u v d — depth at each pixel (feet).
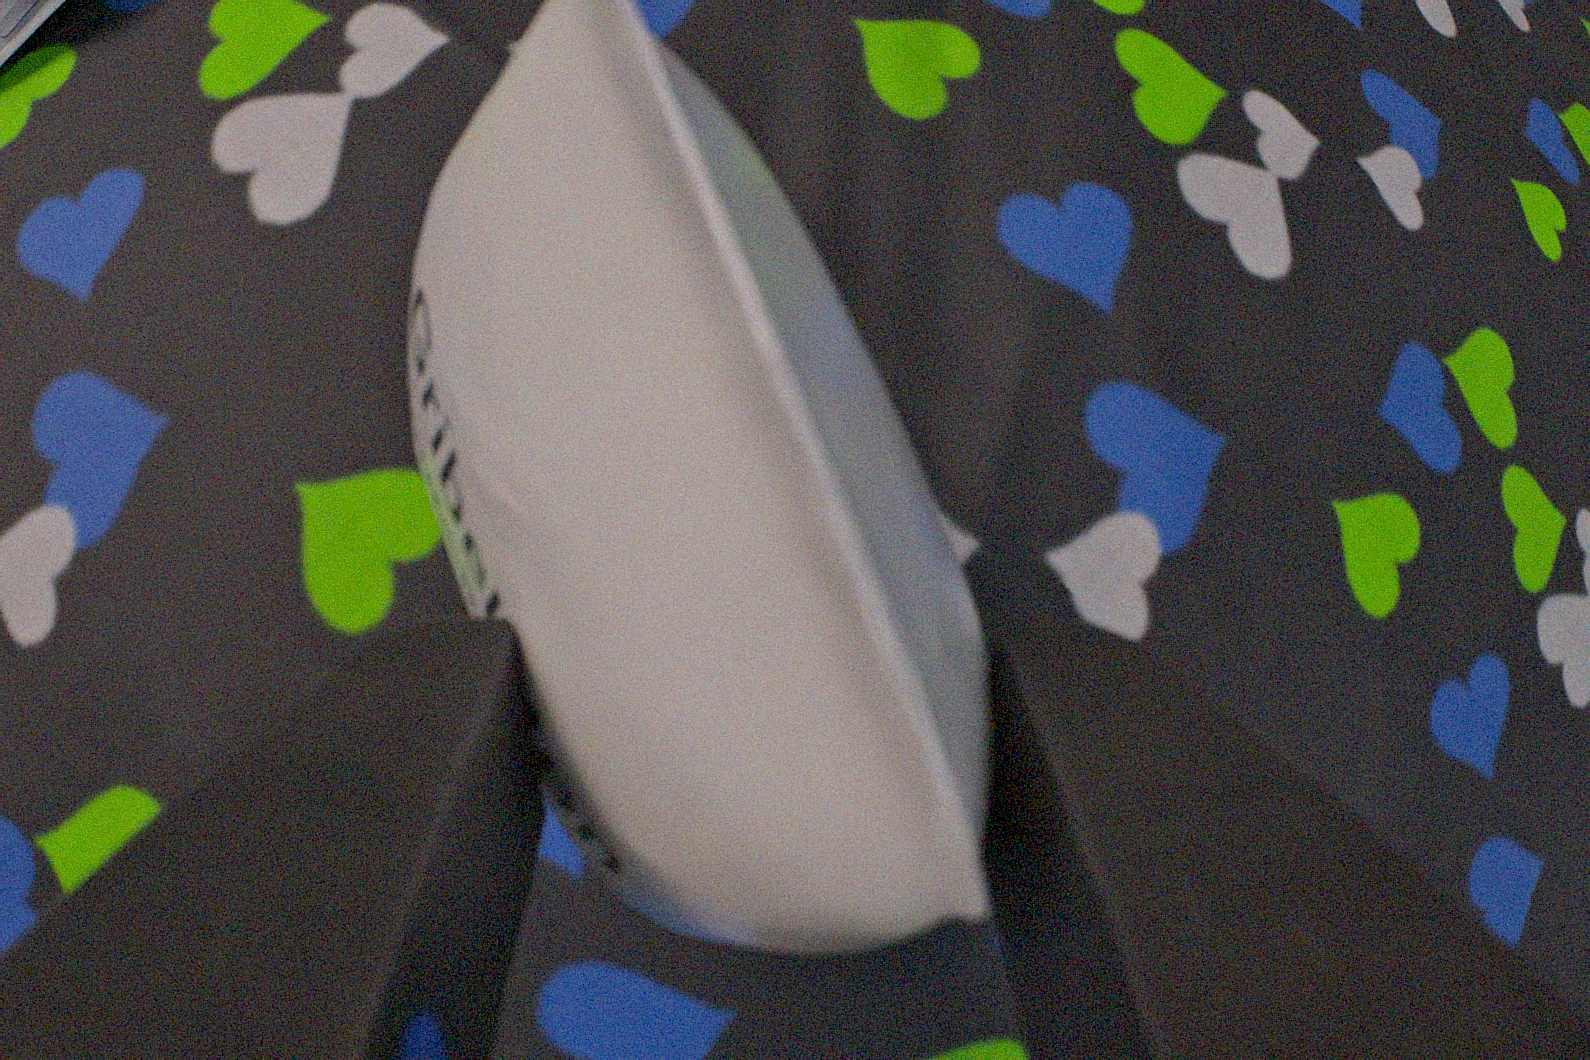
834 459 0.232
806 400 0.231
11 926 0.535
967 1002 0.664
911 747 0.195
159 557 0.607
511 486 0.286
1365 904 0.203
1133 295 0.780
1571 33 1.051
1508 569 0.826
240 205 0.655
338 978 0.179
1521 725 0.802
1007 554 0.722
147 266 0.633
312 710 0.264
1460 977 0.178
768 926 0.280
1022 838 0.282
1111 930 0.203
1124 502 0.747
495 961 0.266
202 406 0.629
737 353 0.207
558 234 0.248
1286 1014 0.176
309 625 0.623
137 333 0.625
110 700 0.583
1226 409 0.780
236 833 0.215
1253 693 0.744
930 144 0.768
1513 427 0.857
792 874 0.247
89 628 0.587
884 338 0.731
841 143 0.752
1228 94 0.845
